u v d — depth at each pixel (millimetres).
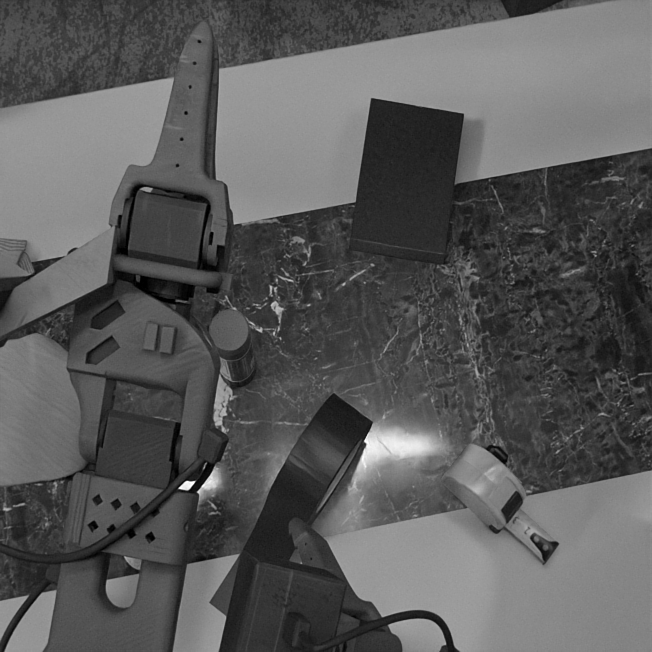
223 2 1739
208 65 495
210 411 519
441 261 853
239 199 872
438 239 842
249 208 870
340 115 889
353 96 893
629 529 818
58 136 882
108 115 887
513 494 779
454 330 849
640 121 891
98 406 512
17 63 1712
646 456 829
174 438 517
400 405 835
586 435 832
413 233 843
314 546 678
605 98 895
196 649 795
